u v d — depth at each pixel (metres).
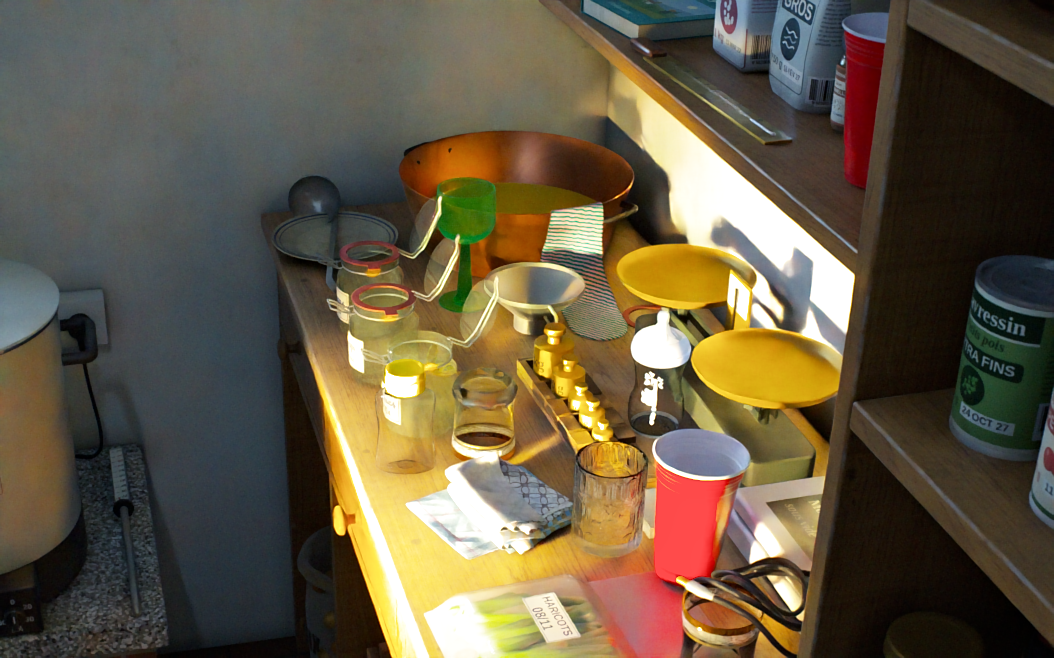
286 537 2.804
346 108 2.472
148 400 2.602
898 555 1.085
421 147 2.438
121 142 2.389
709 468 1.618
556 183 2.517
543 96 2.560
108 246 2.459
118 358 2.551
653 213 2.442
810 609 1.100
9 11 2.250
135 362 2.563
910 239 0.964
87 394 2.564
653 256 2.062
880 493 1.053
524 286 2.174
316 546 2.695
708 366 1.793
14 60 2.284
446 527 1.692
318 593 2.631
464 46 2.482
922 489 0.929
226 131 2.431
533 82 2.544
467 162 2.505
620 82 2.526
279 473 2.739
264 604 2.857
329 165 2.507
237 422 2.669
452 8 2.447
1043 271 0.949
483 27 2.476
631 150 2.509
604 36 1.844
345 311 2.088
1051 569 0.837
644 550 1.667
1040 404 0.924
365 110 2.482
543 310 2.072
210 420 2.653
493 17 2.474
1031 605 0.823
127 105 2.366
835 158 1.484
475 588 1.595
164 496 2.694
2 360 2.002
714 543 1.577
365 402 1.943
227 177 2.466
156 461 2.658
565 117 2.589
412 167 2.412
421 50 2.464
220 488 2.719
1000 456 0.944
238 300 2.567
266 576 2.830
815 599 1.090
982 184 0.961
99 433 2.533
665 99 1.665
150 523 2.407
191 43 2.352
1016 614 1.151
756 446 1.776
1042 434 0.935
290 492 2.700
